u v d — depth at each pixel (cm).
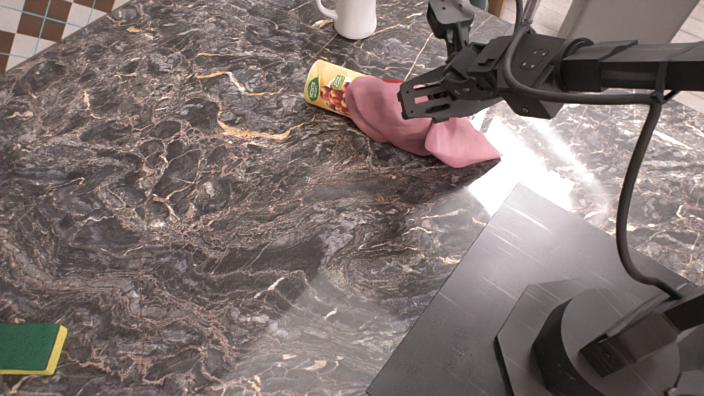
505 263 64.2
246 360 60.7
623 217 35.5
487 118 84.6
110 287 65.3
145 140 79.2
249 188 74.8
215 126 81.4
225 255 68.5
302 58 91.3
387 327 63.6
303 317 63.9
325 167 77.5
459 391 55.1
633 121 85.5
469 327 59.2
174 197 73.4
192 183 74.9
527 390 54.6
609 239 66.8
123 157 77.2
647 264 64.9
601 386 48.0
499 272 63.4
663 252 71.2
